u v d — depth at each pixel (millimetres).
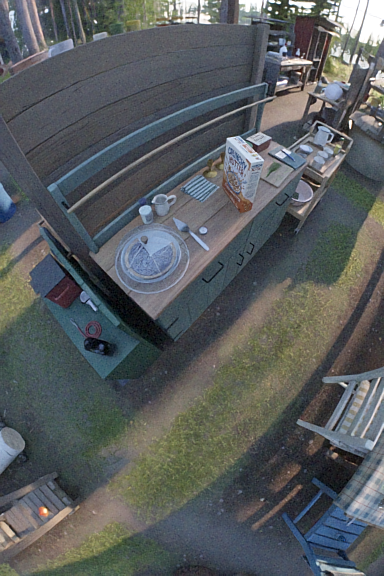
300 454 1260
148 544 898
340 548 551
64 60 381
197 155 1258
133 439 1316
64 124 556
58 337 1612
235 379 1519
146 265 892
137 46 503
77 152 676
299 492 1114
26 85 356
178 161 1169
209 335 1657
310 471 1189
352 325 1680
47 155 586
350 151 2541
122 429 1344
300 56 3382
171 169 1172
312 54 3432
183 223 1016
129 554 822
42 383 1439
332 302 1770
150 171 1058
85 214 909
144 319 1702
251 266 1906
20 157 479
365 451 860
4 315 1663
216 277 1263
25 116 427
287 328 1680
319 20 2469
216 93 971
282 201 1399
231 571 758
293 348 1612
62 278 930
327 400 1429
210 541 936
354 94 2040
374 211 2260
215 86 925
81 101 539
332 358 1566
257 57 893
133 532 948
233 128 1325
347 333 1652
